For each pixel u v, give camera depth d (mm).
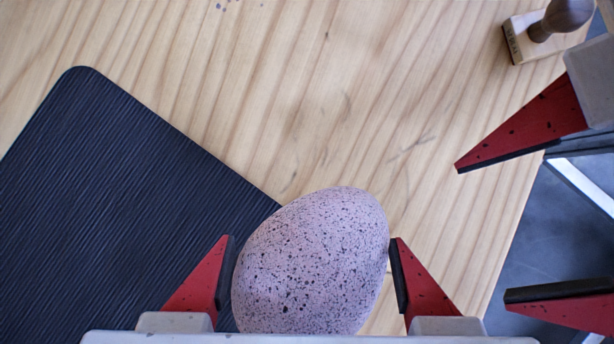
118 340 96
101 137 300
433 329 119
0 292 300
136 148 299
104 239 298
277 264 140
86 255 298
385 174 296
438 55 297
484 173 294
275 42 301
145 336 97
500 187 293
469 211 294
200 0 303
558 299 111
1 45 308
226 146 300
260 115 300
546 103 105
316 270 138
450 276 293
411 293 132
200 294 131
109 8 306
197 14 303
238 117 301
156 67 303
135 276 297
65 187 300
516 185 293
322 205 153
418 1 298
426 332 118
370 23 299
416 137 296
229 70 302
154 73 303
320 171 298
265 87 300
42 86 306
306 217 149
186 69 303
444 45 297
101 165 300
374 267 148
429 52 297
